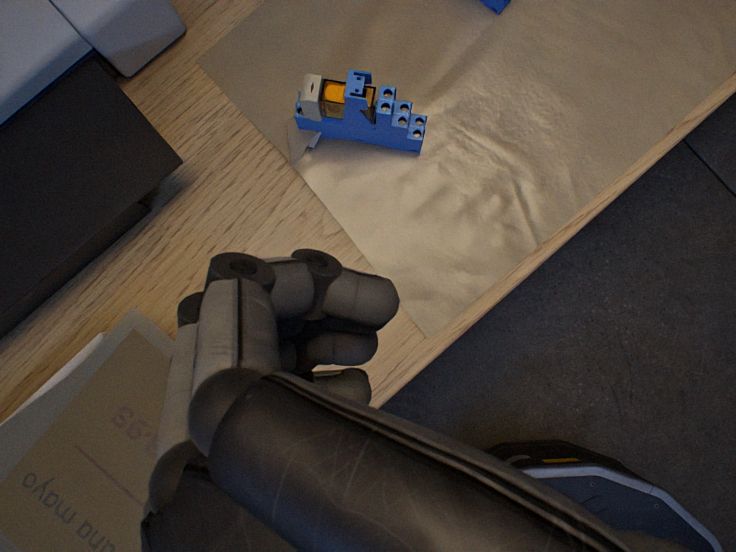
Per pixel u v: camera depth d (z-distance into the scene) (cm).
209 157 37.8
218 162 37.7
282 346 13.5
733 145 112.8
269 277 10.1
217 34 38.4
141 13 33.8
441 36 38.2
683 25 38.1
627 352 109.8
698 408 108.8
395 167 37.5
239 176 37.6
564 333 110.2
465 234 37.1
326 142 37.6
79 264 36.2
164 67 38.3
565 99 37.8
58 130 33.9
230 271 9.9
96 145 33.8
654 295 110.6
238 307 9.0
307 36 38.3
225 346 8.1
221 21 38.5
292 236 37.3
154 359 33.4
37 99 34.1
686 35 38.0
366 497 6.3
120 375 33.3
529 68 37.9
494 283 36.8
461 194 37.3
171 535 7.5
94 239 34.9
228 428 6.9
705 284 110.7
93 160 33.7
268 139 37.8
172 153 33.7
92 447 33.0
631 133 37.5
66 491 32.8
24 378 36.7
